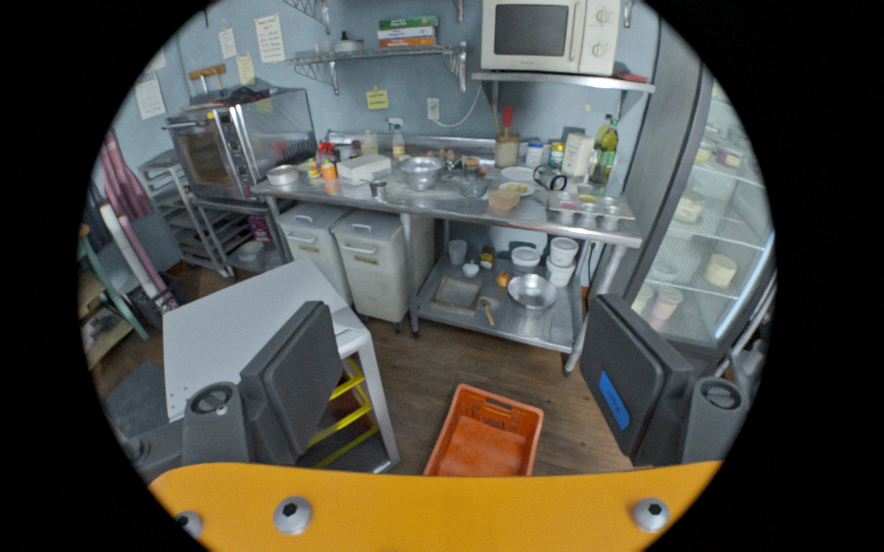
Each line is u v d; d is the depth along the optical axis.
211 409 0.059
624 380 0.073
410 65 1.605
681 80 0.910
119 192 1.861
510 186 1.281
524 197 1.269
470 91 1.585
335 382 0.104
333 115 1.943
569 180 1.419
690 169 0.910
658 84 1.163
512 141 1.482
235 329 0.776
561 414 1.419
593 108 1.422
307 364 0.085
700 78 0.750
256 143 1.581
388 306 1.721
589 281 1.972
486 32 1.074
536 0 0.952
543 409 1.447
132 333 1.915
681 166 0.917
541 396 1.504
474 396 1.311
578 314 1.621
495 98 1.559
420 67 1.595
